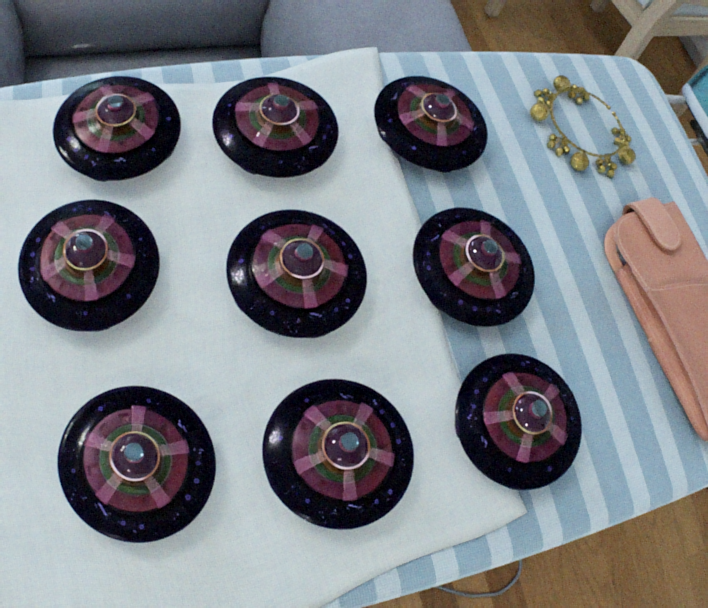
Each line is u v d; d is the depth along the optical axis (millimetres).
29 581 322
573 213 493
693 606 1336
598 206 502
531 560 1309
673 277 472
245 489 369
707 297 465
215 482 366
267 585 350
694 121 592
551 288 463
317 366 405
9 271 385
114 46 954
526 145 509
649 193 521
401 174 471
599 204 503
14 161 413
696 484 432
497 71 535
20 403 358
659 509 1412
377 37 788
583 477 414
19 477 343
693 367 436
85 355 377
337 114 480
